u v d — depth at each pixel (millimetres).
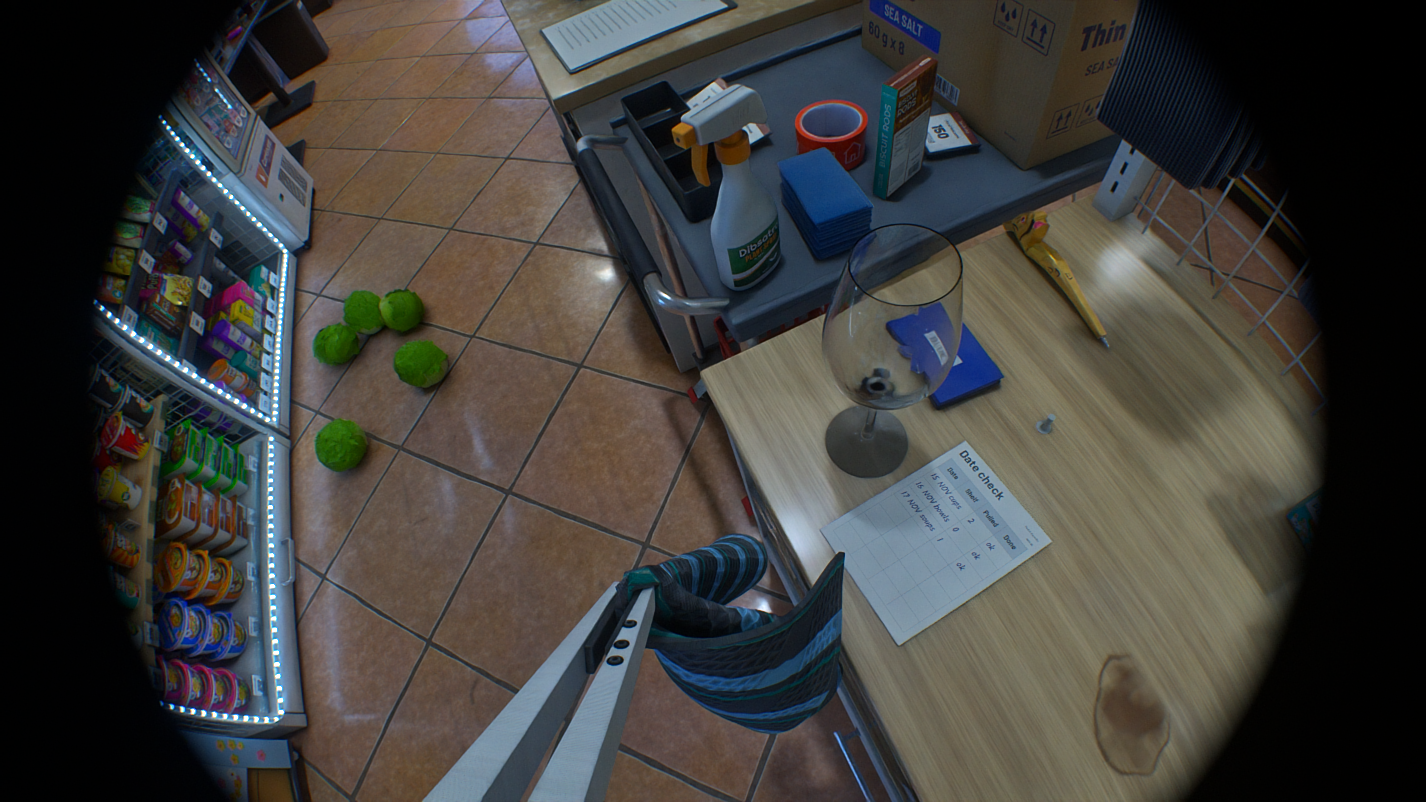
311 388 1875
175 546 1235
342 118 2902
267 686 1246
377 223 2286
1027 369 473
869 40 814
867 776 1062
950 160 682
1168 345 458
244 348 1805
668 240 1046
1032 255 518
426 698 1288
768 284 634
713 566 279
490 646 1327
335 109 2991
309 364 1937
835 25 904
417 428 1695
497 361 1767
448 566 1451
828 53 847
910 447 458
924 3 660
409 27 3412
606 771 89
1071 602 378
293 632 1397
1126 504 402
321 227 2370
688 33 856
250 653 1298
